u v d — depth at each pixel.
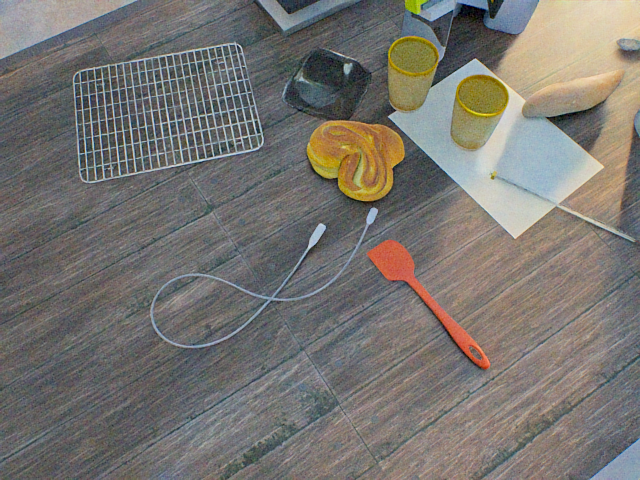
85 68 1.096
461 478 0.783
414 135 1.030
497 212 0.962
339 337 0.868
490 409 0.823
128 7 1.171
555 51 1.118
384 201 0.971
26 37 2.077
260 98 1.066
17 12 2.131
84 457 0.793
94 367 0.848
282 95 1.068
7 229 0.946
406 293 0.899
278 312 0.885
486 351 0.860
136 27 1.143
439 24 0.753
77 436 0.805
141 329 0.873
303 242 0.938
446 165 1.003
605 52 1.117
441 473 0.786
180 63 1.102
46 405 0.824
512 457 0.795
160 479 0.781
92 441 0.803
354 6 1.169
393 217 0.958
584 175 0.995
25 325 0.875
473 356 0.848
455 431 0.810
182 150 1.015
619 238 0.942
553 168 1.001
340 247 0.934
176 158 1.008
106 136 1.028
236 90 1.074
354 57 1.110
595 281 0.909
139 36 1.132
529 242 0.939
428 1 0.731
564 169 1.000
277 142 1.023
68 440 0.803
